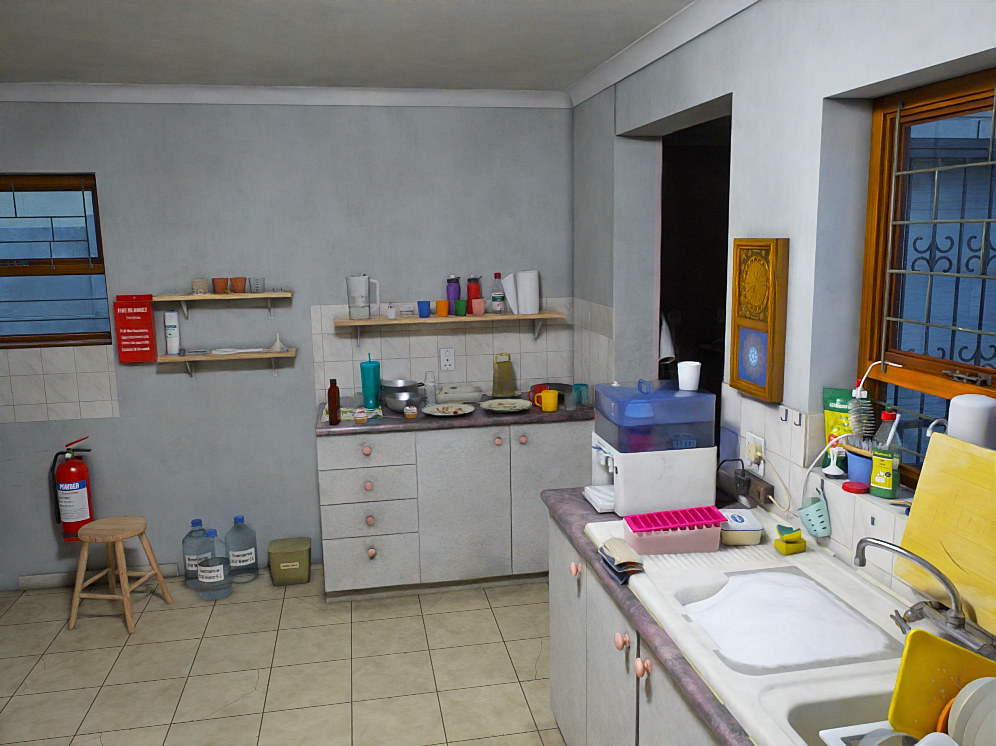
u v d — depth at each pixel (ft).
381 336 14.113
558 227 14.387
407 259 13.980
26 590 13.618
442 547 12.976
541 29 9.610
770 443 7.870
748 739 4.573
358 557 12.740
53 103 12.565
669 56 9.894
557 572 8.850
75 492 13.059
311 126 13.331
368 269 13.883
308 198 13.507
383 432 12.487
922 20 5.577
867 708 4.924
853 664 5.227
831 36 6.618
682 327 21.450
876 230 6.911
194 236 13.269
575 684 8.310
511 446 12.915
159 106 12.853
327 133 13.395
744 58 8.060
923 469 5.783
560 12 8.882
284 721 9.805
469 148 13.869
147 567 13.965
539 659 11.129
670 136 20.395
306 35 9.701
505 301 14.426
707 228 21.128
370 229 13.780
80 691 10.536
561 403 13.662
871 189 6.936
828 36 6.658
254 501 14.168
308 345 13.903
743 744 4.530
